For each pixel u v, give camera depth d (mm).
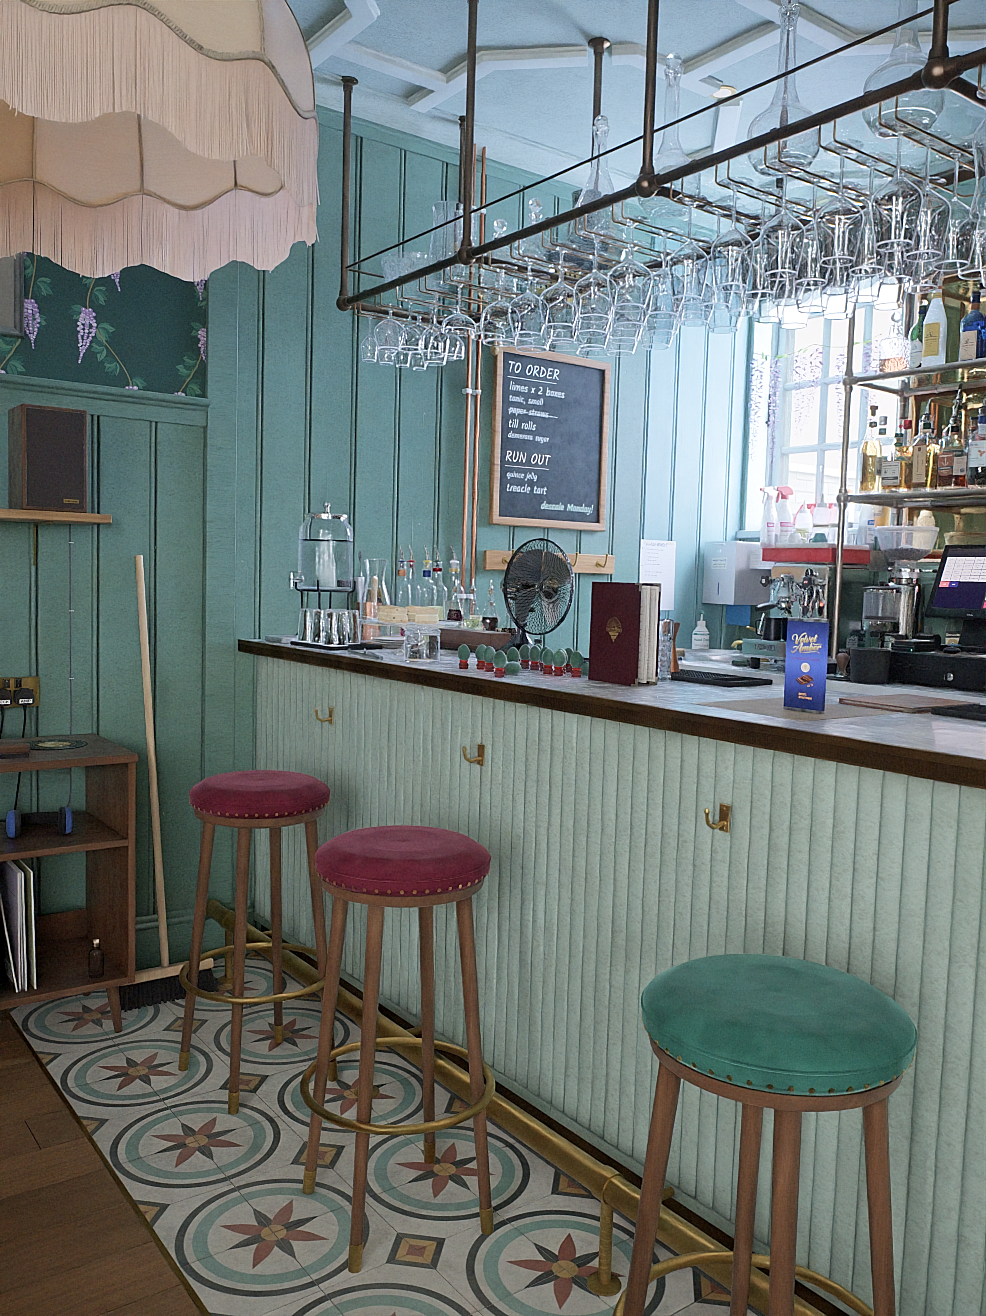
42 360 3034
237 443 3400
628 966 2103
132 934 2868
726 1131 1907
